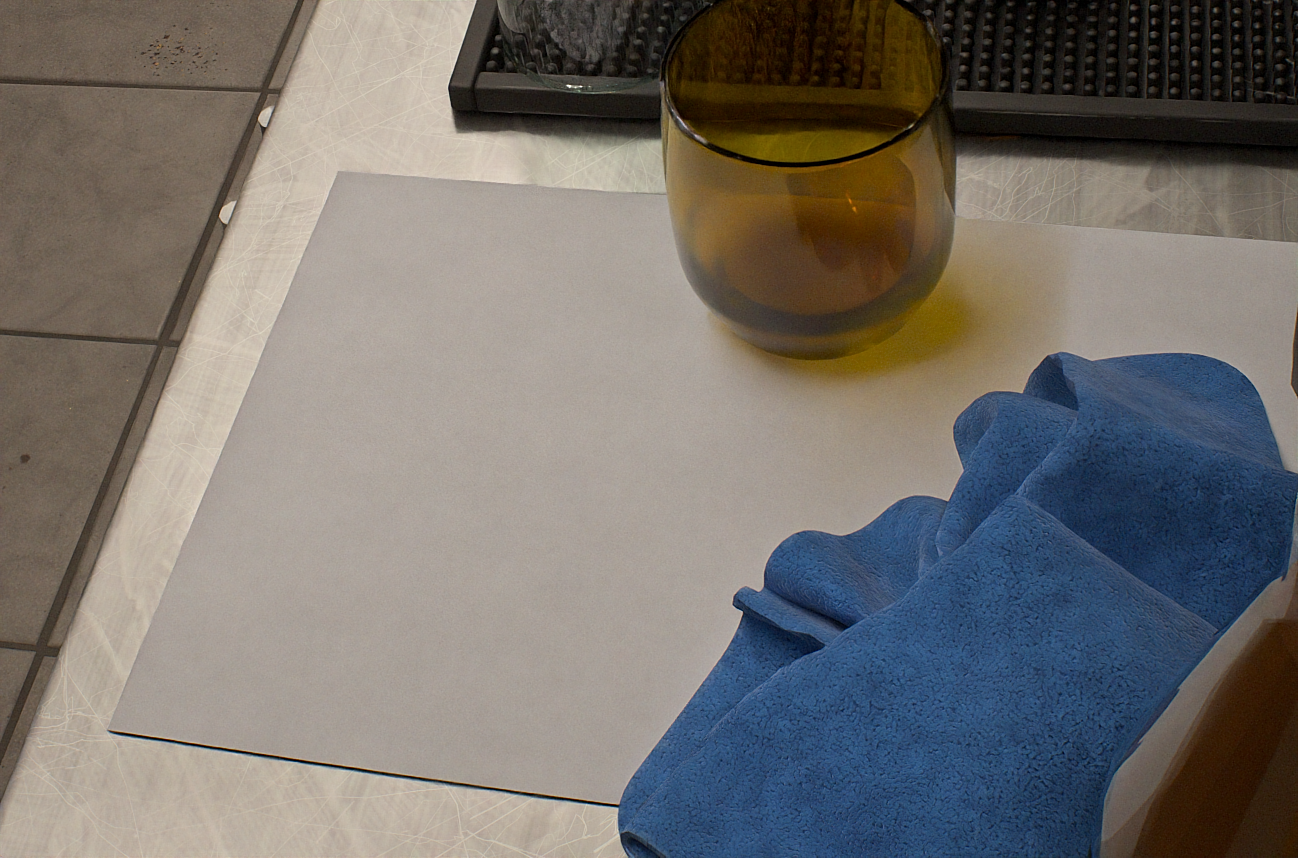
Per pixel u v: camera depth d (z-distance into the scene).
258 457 0.691
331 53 0.819
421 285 0.733
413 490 0.675
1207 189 0.720
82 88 2.254
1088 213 0.720
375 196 0.764
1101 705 0.554
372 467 0.683
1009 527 0.583
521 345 0.710
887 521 0.642
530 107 0.780
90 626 0.656
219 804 0.609
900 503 0.643
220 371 0.719
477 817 0.597
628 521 0.658
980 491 0.619
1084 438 0.598
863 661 0.580
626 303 0.717
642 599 0.638
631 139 0.769
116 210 2.126
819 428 0.673
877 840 0.560
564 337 0.710
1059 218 0.720
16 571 1.845
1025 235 0.715
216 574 0.662
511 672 0.627
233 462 0.691
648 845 0.571
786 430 0.674
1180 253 0.702
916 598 0.584
